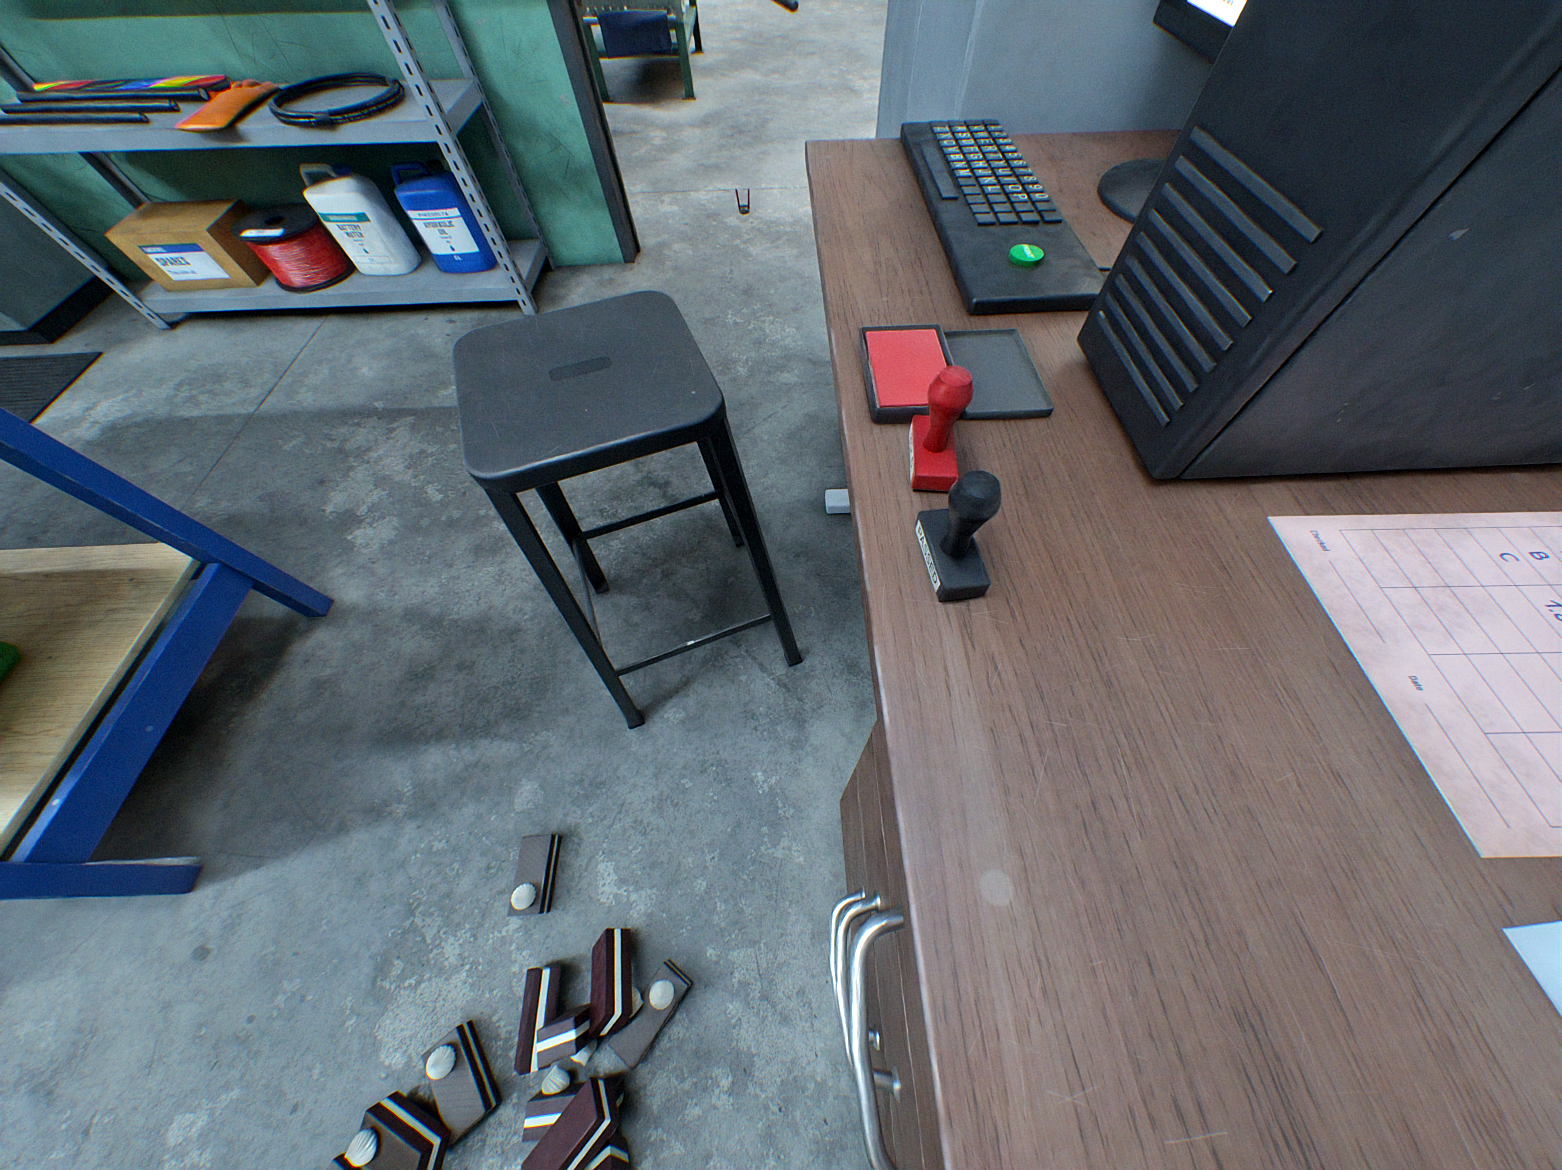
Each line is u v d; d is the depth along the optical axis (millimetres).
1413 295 239
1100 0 608
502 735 995
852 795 660
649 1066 741
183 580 908
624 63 3179
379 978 798
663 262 1922
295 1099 727
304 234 1572
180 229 1530
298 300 1659
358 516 1288
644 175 2324
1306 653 291
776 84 2950
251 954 816
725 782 946
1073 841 242
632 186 2265
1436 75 190
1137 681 283
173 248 1560
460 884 864
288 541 1248
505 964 806
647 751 977
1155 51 649
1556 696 275
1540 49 166
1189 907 228
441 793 940
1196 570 321
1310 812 248
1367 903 228
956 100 703
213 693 1045
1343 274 229
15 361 1627
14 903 855
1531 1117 192
